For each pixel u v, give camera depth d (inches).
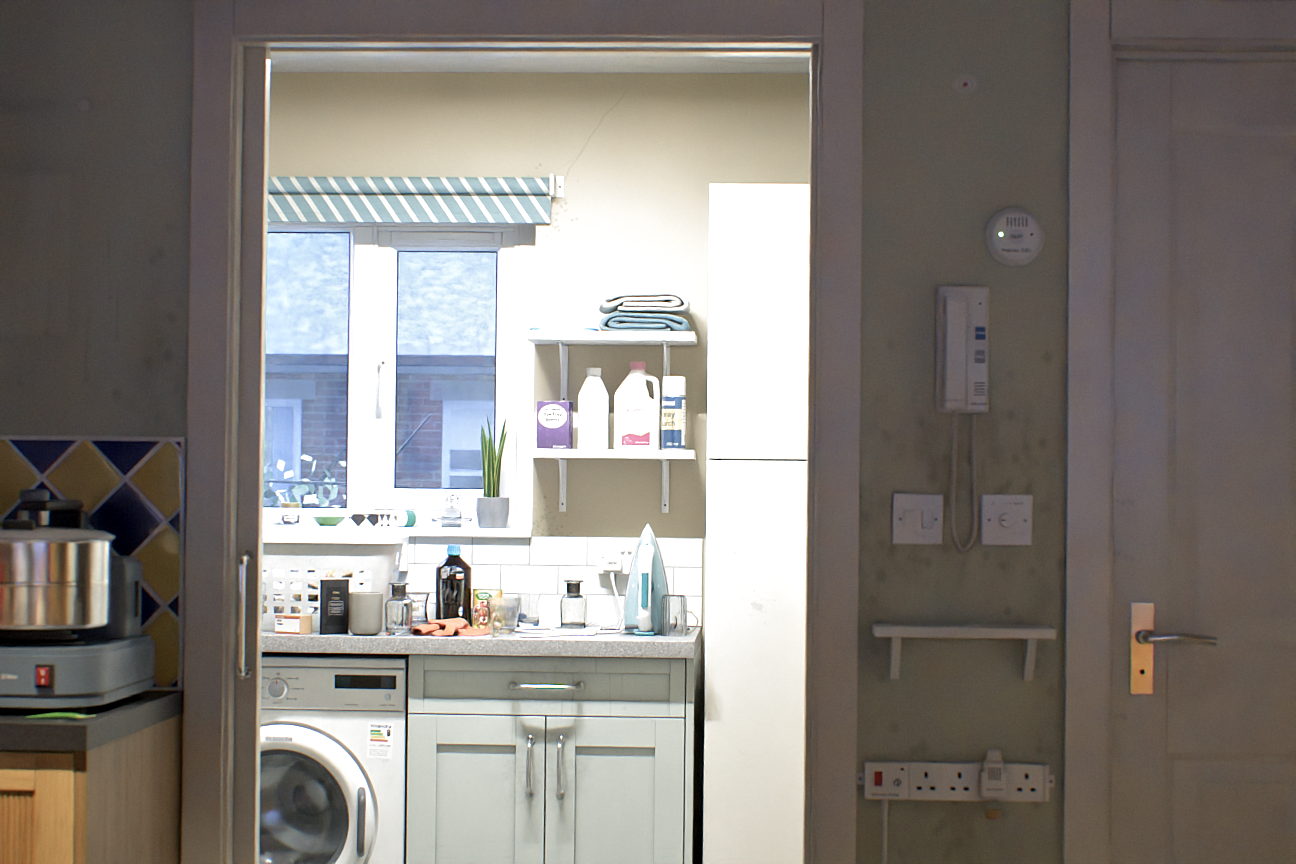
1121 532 169.97
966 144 167.37
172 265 169.84
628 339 250.31
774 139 259.48
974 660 166.59
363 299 266.39
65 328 170.10
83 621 151.97
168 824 165.25
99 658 151.45
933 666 166.72
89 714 151.03
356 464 266.04
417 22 168.74
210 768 168.32
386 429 266.59
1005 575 166.62
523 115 260.83
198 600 168.61
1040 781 164.88
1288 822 169.14
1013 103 167.28
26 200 170.43
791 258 236.80
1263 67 170.20
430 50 172.98
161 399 169.67
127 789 154.54
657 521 259.21
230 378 169.47
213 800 168.26
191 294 169.09
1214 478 169.89
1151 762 169.53
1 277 170.40
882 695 166.84
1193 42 166.78
